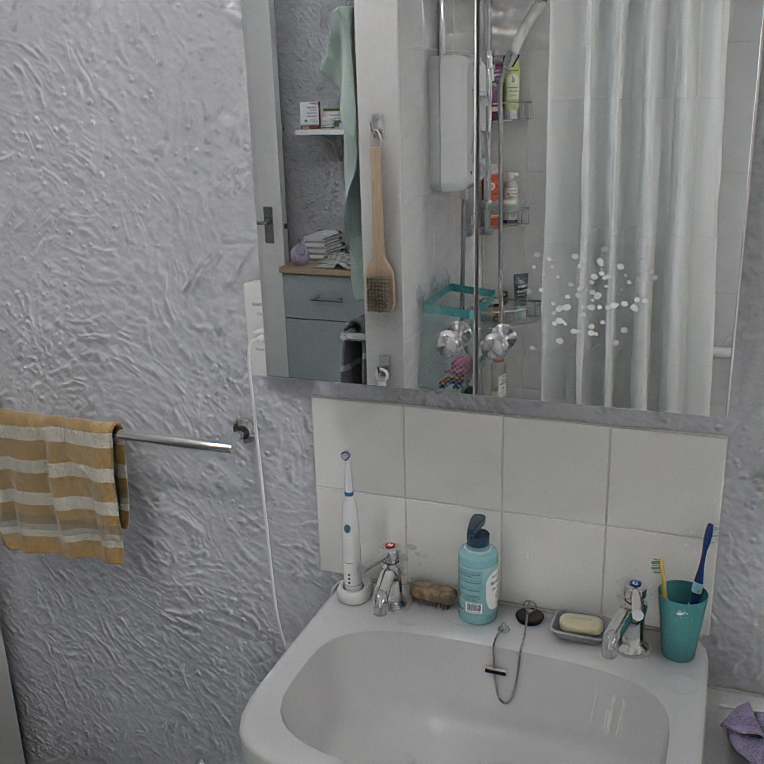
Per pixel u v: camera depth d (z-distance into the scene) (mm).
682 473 1258
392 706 1381
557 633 1314
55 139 1465
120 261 1491
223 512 1571
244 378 1474
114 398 1581
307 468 1483
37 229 1531
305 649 1322
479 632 1350
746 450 1224
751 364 1189
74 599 1764
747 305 1169
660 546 1302
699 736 1127
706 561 1284
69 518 1567
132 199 1447
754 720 1209
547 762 1282
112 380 1571
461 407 1354
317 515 1503
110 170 1446
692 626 1239
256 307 1387
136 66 1375
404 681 1379
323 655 1339
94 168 1455
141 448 1593
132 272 1489
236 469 1534
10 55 1448
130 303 1509
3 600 1837
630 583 1273
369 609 1417
